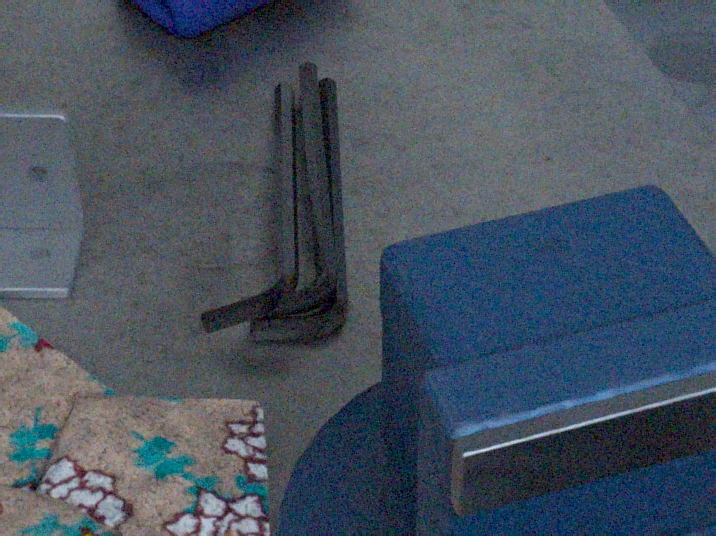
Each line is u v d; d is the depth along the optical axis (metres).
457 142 0.724
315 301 0.629
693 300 0.467
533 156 0.716
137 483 0.554
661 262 0.479
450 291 0.470
